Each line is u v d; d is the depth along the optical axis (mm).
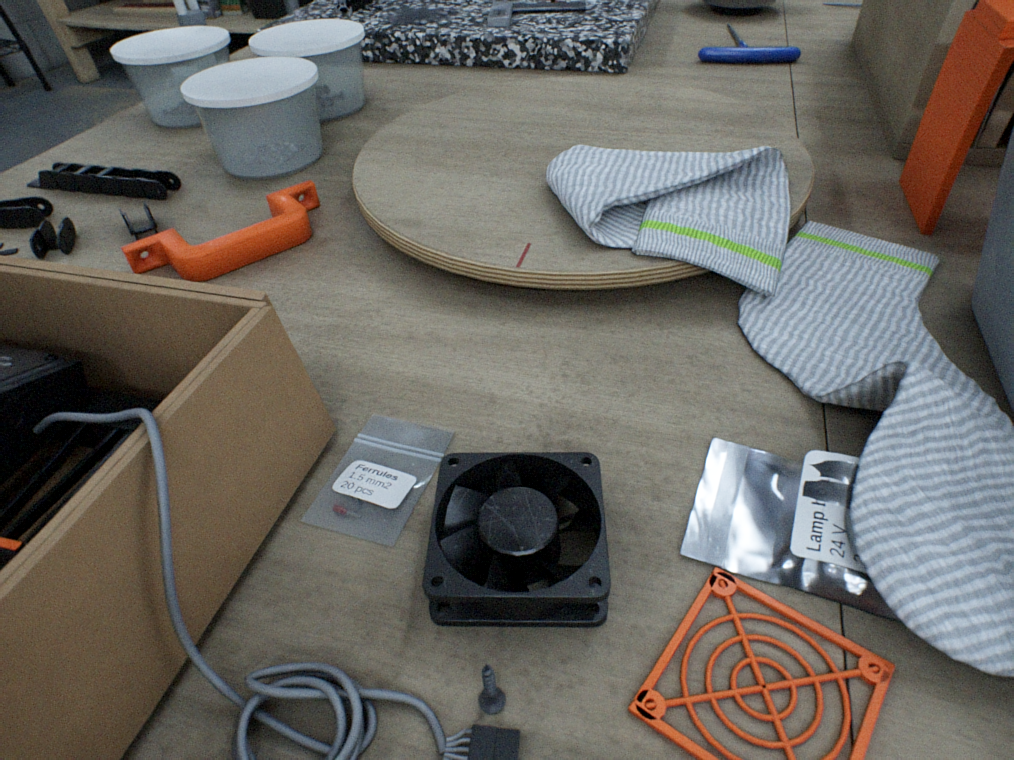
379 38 673
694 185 376
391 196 402
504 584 217
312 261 399
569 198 358
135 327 272
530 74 641
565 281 336
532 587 229
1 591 157
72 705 173
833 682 200
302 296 371
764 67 629
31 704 163
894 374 248
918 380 234
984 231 391
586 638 215
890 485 224
